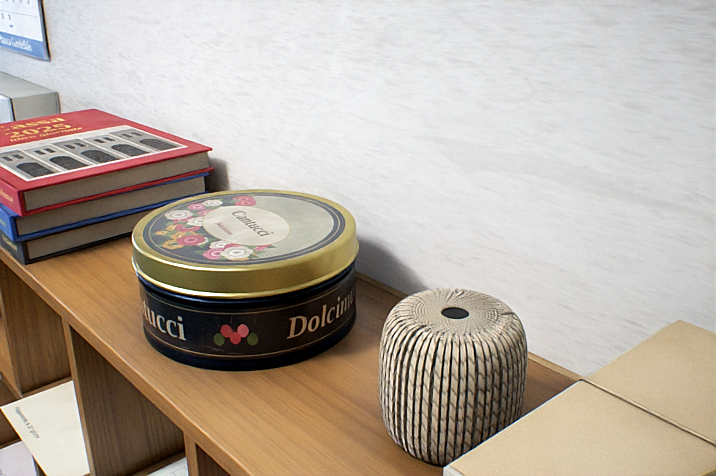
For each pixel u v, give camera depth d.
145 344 0.471
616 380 0.306
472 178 0.466
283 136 0.611
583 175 0.404
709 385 0.302
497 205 0.456
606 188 0.395
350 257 0.470
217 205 0.519
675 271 0.377
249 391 0.422
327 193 0.585
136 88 0.798
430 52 0.466
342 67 0.533
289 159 0.613
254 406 0.408
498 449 0.265
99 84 0.872
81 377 0.550
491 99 0.439
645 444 0.267
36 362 0.717
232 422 0.395
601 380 0.307
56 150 0.668
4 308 0.680
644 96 0.365
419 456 0.360
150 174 0.641
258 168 0.652
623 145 0.381
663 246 0.378
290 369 0.444
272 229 0.476
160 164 0.645
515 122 0.430
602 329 0.420
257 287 0.422
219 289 0.421
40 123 0.770
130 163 0.627
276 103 0.606
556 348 0.449
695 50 0.340
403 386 0.348
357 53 0.517
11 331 0.691
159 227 0.479
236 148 0.672
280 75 0.592
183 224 0.484
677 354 0.326
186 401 0.412
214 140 0.698
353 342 0.475
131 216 0.646
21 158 0.643
